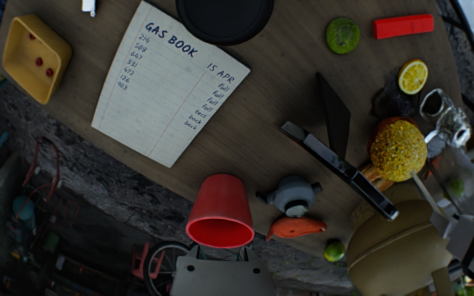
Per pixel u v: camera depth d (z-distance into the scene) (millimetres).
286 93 283
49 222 2750
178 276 148
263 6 123
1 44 192
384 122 285
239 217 312
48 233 2962
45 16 189
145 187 1949
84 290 3169
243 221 312
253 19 131
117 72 248
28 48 209
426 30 199
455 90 261
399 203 380
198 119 299
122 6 202
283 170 379
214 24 133
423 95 274
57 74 211
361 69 256
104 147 344
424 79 252
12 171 1582
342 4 204
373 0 196
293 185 356
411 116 301
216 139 334
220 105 285
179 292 130
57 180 1859
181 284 139
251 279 154
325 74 264
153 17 208
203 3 123
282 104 294
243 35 137
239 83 265
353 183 143
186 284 140
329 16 215
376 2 197
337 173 152
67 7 189
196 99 279
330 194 429
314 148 159
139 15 205
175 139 322
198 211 317
